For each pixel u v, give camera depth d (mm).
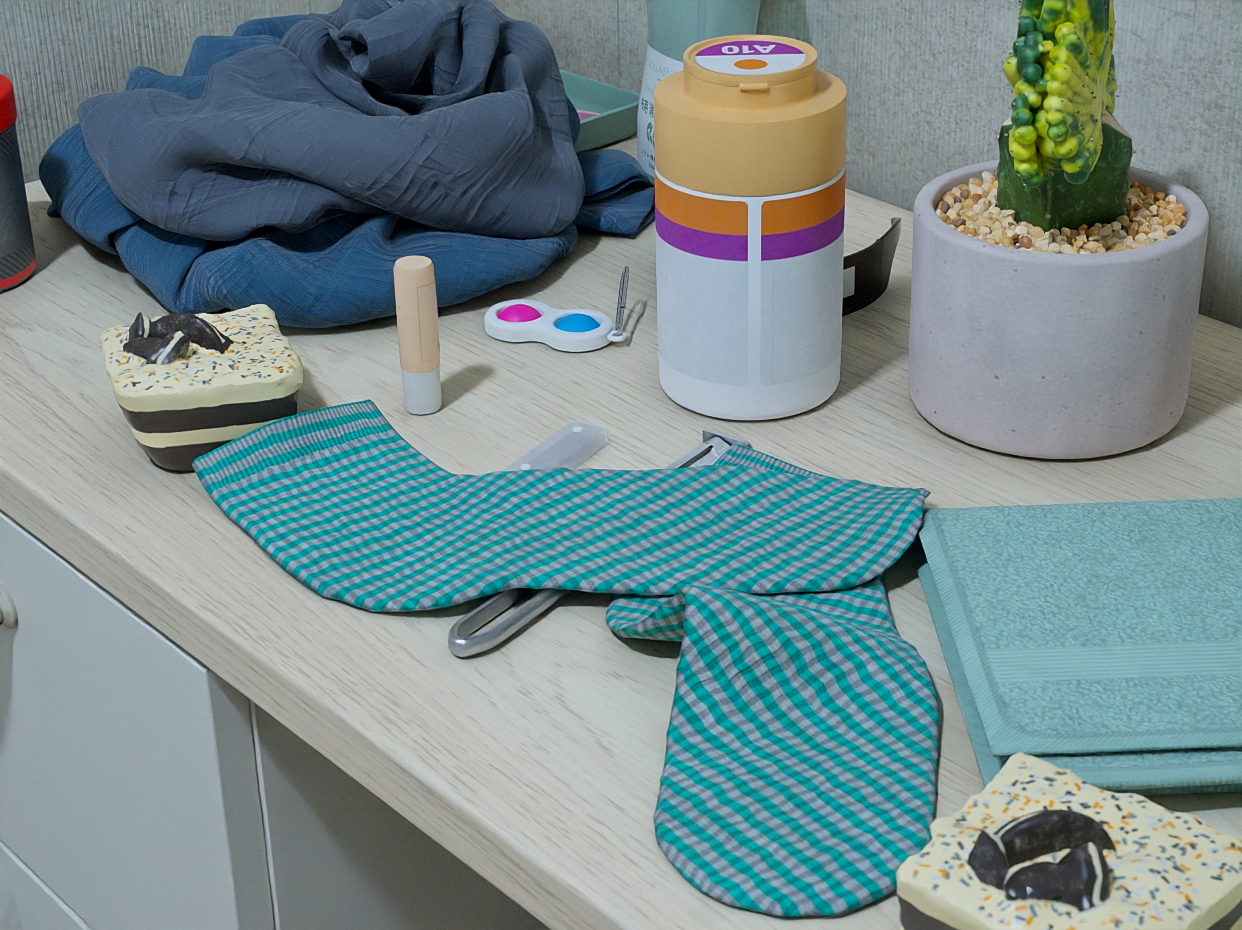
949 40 1126
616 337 1023
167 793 916
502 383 996
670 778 721
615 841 700
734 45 934
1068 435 909
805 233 919
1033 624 775
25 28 1217
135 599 872
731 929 662
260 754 878
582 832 705
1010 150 859
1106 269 875
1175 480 902
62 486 919
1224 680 742
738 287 924
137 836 958
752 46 932
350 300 1036
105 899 1014
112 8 1247
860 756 729
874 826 695
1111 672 748
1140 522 837
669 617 775
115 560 874
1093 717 725
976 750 732
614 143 1273
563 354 1022
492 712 765
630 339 1035
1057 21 848
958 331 910
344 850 927
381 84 1092
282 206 1034
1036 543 825
